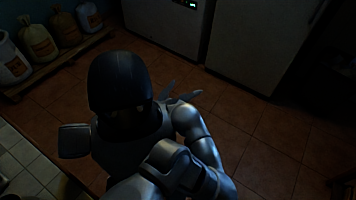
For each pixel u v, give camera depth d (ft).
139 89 1.099
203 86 6.747
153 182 0.884
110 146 1.529
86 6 7.019
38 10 6.499
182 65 7.313
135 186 0.874
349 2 5.132
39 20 6.661
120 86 1.063
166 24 6.840
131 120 1.412
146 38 8.173
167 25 6.844
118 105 1.056
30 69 6.168
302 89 6.090
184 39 6.819
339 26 5.565
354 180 5.077
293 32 4.648
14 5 5.898
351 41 5.651
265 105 6.378
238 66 6.153
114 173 1.780
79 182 2.077
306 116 6.192
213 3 6.028
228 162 5.210
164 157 0.932
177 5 6.089
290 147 5.542
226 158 5.272
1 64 5.374
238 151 5.404
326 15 5.997
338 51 5.664
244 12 4.986
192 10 5.906
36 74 6.264
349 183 5.026
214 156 1.502
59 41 6.810
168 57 7.539
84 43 7.263
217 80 6.942
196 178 1.070
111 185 2.600
